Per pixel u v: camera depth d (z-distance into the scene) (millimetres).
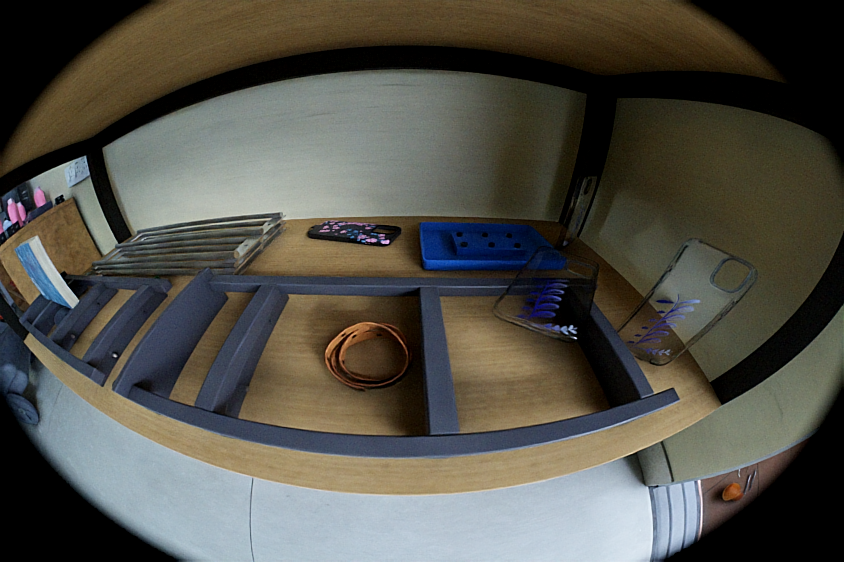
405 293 258
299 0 69
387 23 160
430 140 455
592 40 132
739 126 111
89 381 116
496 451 111
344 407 174
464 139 454
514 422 162
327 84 348
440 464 132
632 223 419
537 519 185
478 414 171
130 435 215
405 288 253
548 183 524
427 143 460
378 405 178
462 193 545
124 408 113
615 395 161
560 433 117
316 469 120
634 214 409
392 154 475
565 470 115
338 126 421
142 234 419
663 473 173
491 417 168
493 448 112
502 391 190
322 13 110
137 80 107
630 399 141
